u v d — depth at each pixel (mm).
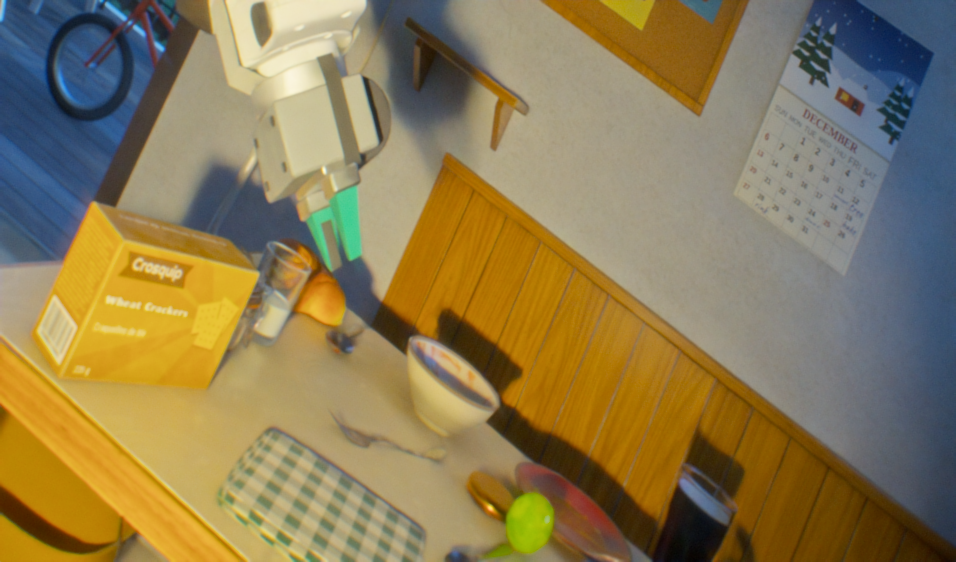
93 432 748
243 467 834
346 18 586
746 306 1911
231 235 2049
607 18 2011
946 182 1900
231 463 836
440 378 1316
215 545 725
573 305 1932
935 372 1855
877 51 1942
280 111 580
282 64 600
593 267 1925
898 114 1921
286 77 597
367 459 1022
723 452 1862
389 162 2032
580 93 2006
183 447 808
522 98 2018
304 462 913
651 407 1888
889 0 1960
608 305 1924
